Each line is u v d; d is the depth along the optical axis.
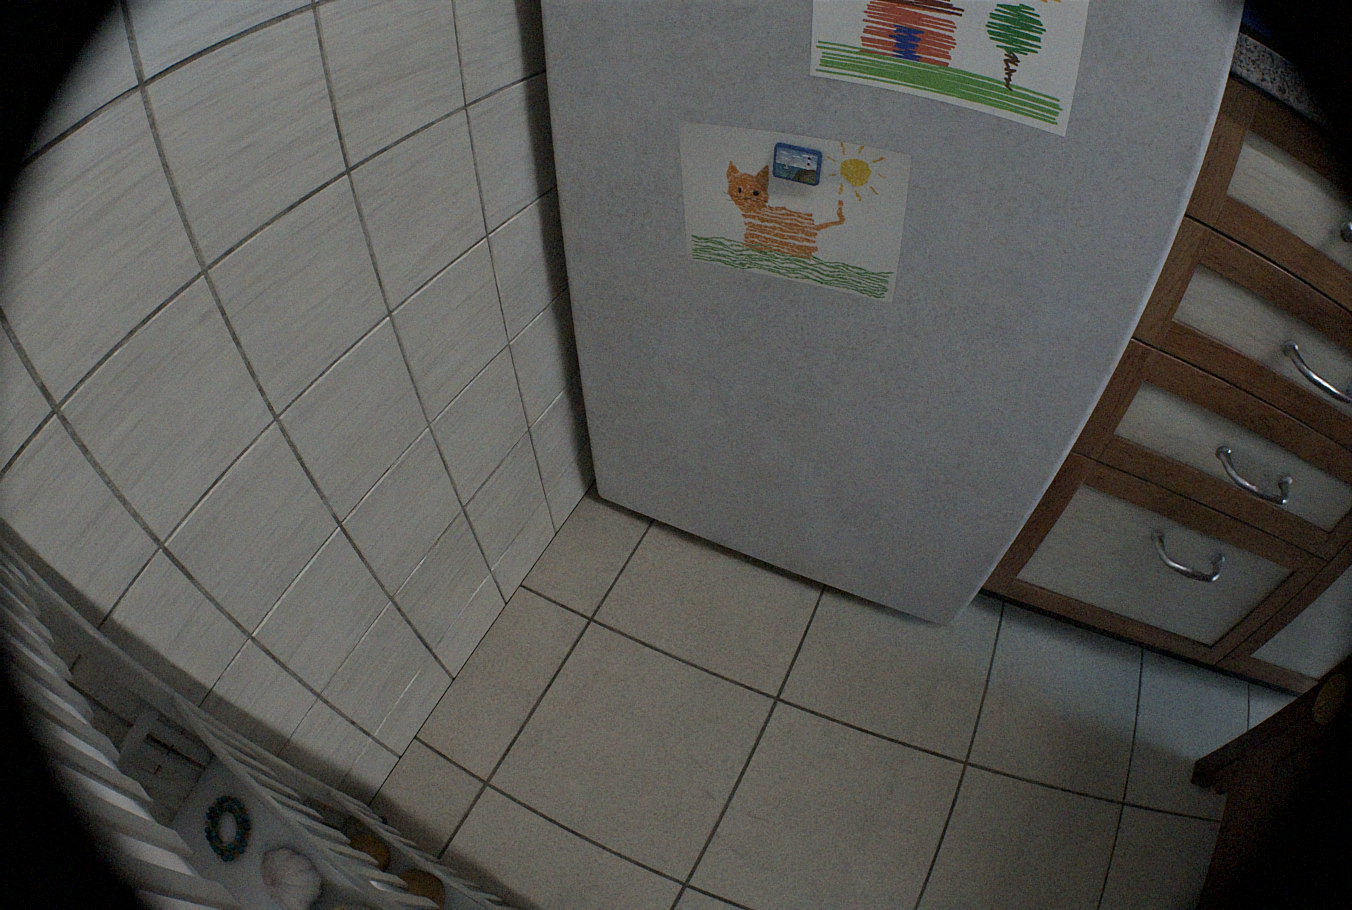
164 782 0.352
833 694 0.856
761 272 0.613
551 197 0.718
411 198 0.516
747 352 0.693
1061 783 0.724
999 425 0.602
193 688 0.410
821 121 0.477
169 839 0.136
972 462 0.650
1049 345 0.515
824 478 0.775
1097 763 0.736
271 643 0.503
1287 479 0.480
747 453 0.807
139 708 0.349
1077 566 0.746
